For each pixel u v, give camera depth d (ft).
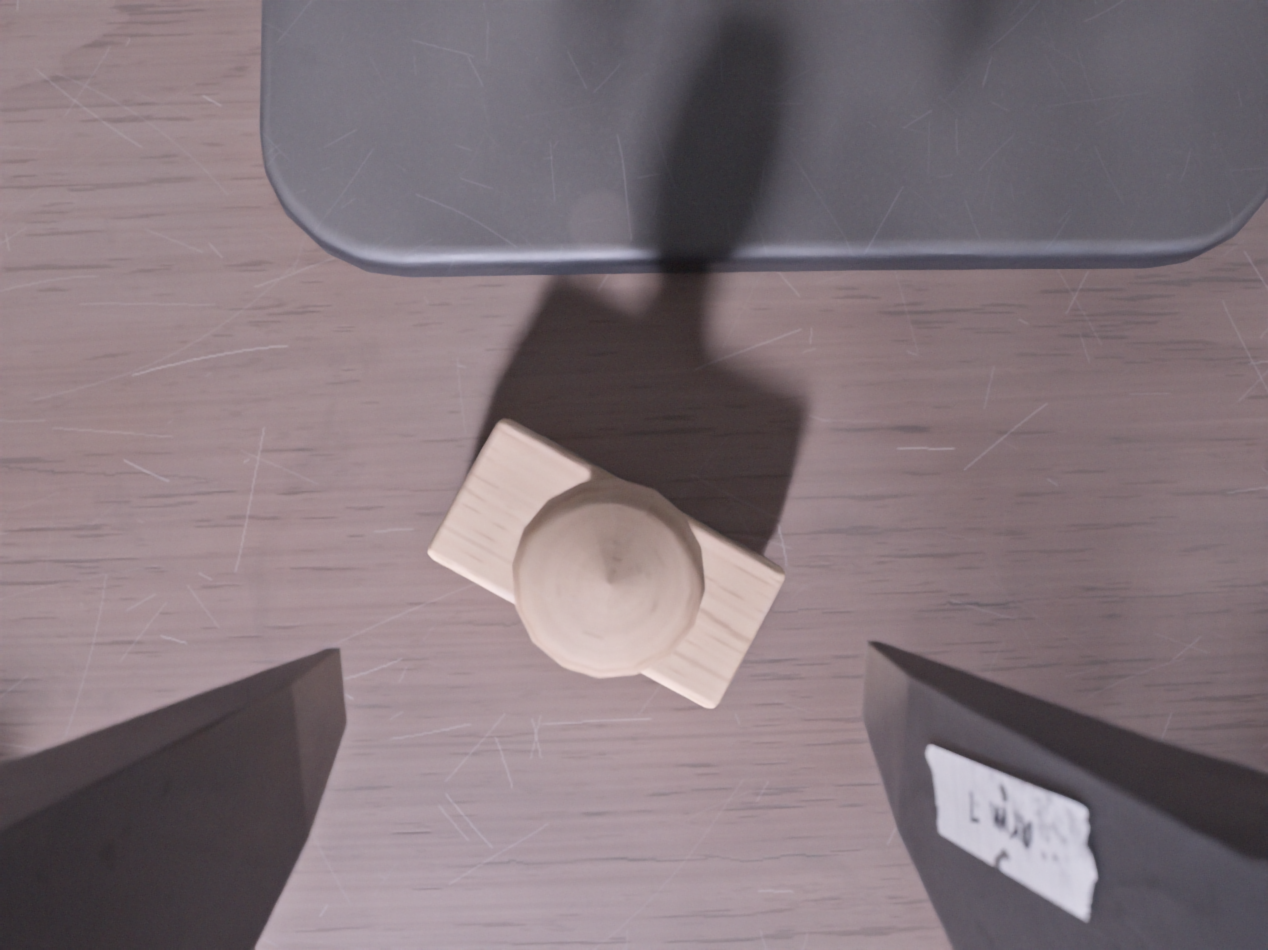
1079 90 0.580
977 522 0.602
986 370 0.609
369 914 0.571
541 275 0.602
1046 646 0.598
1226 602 0.604
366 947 0.569
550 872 0.577
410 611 0.584
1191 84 0.583
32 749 0.569
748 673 0.590
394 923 0.571
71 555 0.578
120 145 0.597
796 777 0.586
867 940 0.581
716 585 0.520
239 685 0.279
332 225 0.556
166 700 0.575
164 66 0.602
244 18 0.606
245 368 0.591
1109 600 0.602
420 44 0.565
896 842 0.586
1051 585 0.601
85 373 0.586
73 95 0.598
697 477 0.597
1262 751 0.599
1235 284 0.620
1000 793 0.232
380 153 0.560
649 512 0.349
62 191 0.594
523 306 0.600
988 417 0.607
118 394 0.586
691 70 0.571
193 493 0.584
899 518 0.600
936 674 0.285
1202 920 0.165
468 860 0.575
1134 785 0.189
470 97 0.564
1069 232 0.573
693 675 0.516
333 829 0.573
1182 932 0.170
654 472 0.596
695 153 0.567
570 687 0.585
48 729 0.571
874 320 0.608
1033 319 0.612
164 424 0.586
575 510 0.348
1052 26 0.582
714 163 0.567
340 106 0.561
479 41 0.567
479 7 0.568
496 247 0.560
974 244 0.572
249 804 0.259
